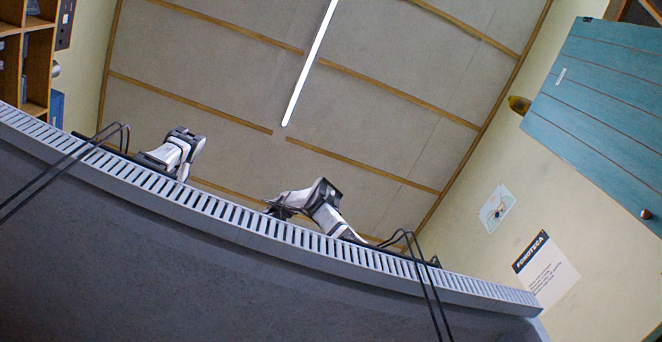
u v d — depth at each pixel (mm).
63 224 443
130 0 1918
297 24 1991
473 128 2237
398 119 2234
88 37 1748
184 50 2061
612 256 992
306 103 2201
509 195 1763
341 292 431
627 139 784
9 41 1017
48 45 1225
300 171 2412
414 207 2531
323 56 2070
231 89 2168
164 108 2229
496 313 485
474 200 2078
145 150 2369
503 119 2061
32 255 482
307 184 2456
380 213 2557
